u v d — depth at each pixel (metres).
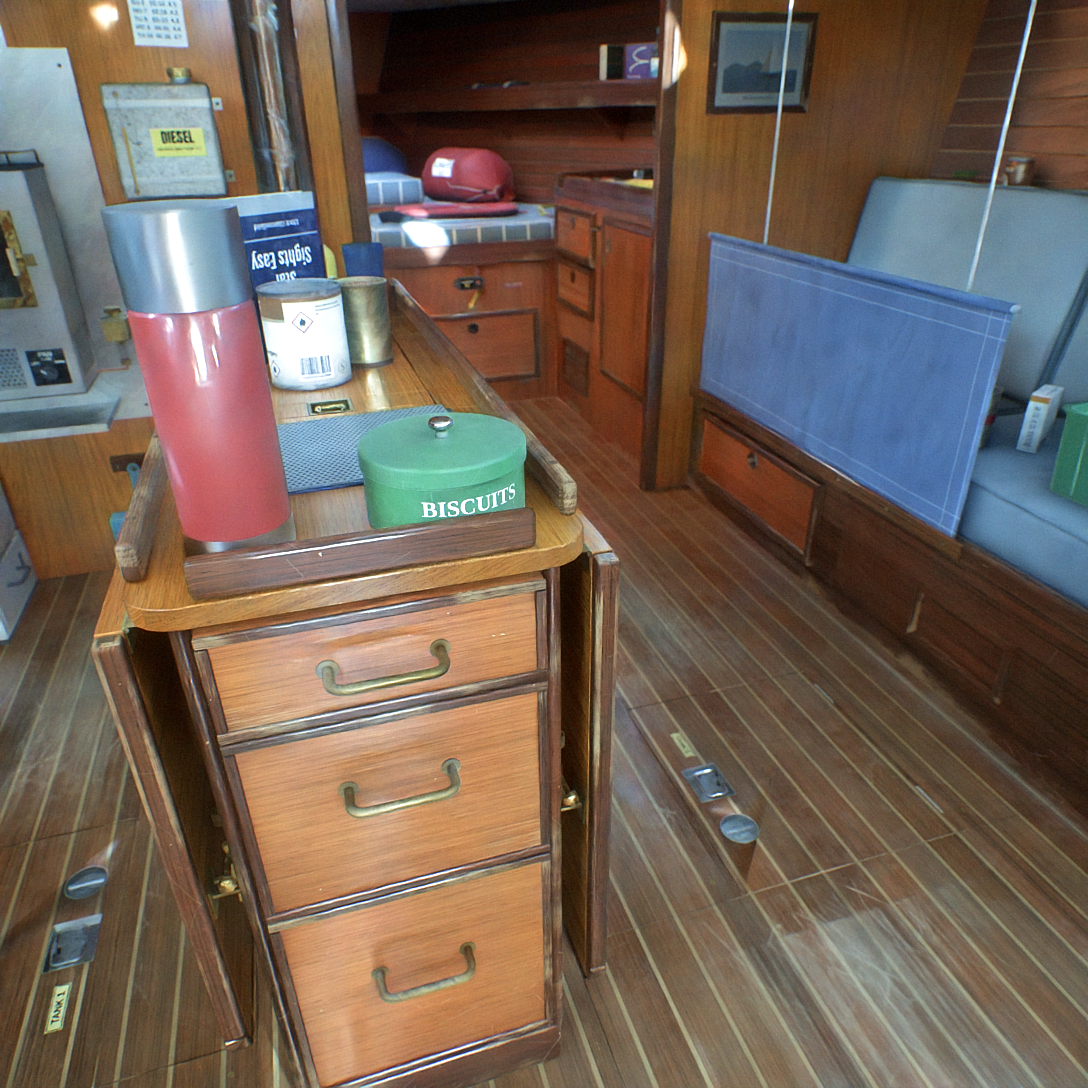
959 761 1.435
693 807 1.351
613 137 3.336
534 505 0.713
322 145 1.820
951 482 1.450
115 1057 1.003
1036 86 2.028
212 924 0.722
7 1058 1.005
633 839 1.292
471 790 0.739
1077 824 1.305
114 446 1.975
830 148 2.178
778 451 1.976
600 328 2.707
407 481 0.618
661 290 2.208
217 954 0.733
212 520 0.597
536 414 3.153
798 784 1.393
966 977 1.078
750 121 2.082
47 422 1.790
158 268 0.513
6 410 1.857
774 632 1.802
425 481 0.615
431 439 0.666
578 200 2.724
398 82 4.274
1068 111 1.965
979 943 1.121
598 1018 1.038
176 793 0.670
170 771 0.661
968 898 1.186
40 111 1.633
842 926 1.148
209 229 0.517
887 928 1.144
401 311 1.446
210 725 0.636
